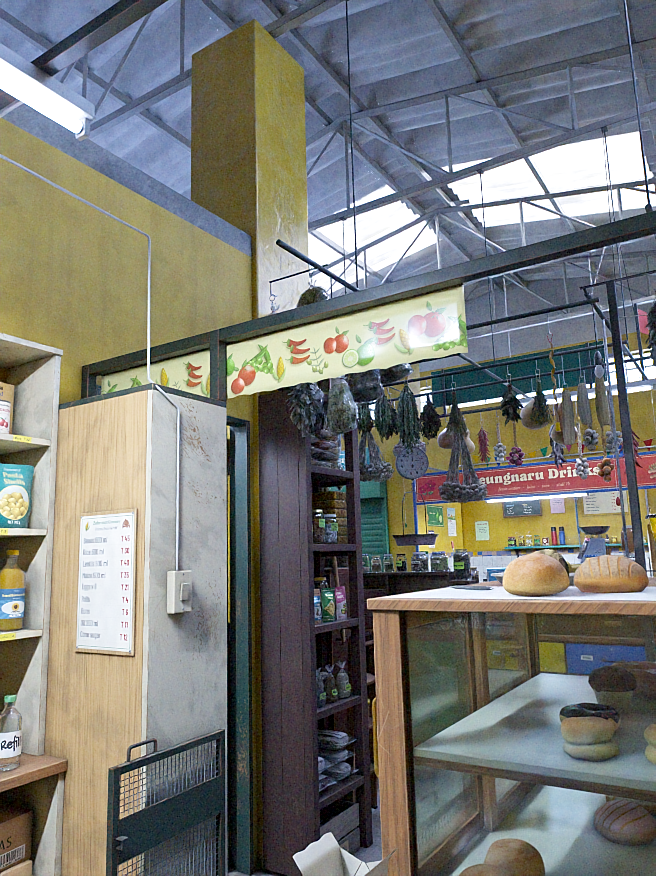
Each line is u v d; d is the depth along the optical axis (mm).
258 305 3510
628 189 7210
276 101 3890
